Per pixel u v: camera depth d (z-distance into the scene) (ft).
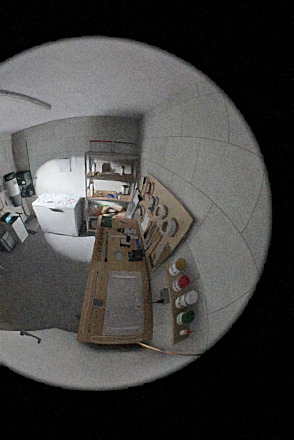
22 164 7.051
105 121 4.905
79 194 8.202
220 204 0.801
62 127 5.315
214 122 0.445
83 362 0.522
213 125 0.504
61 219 7.194
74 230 7.667
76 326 3.177
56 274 5.564
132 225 4.916
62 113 3.912
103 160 6.460
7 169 6.297
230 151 0.402
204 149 0.952
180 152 1.709
